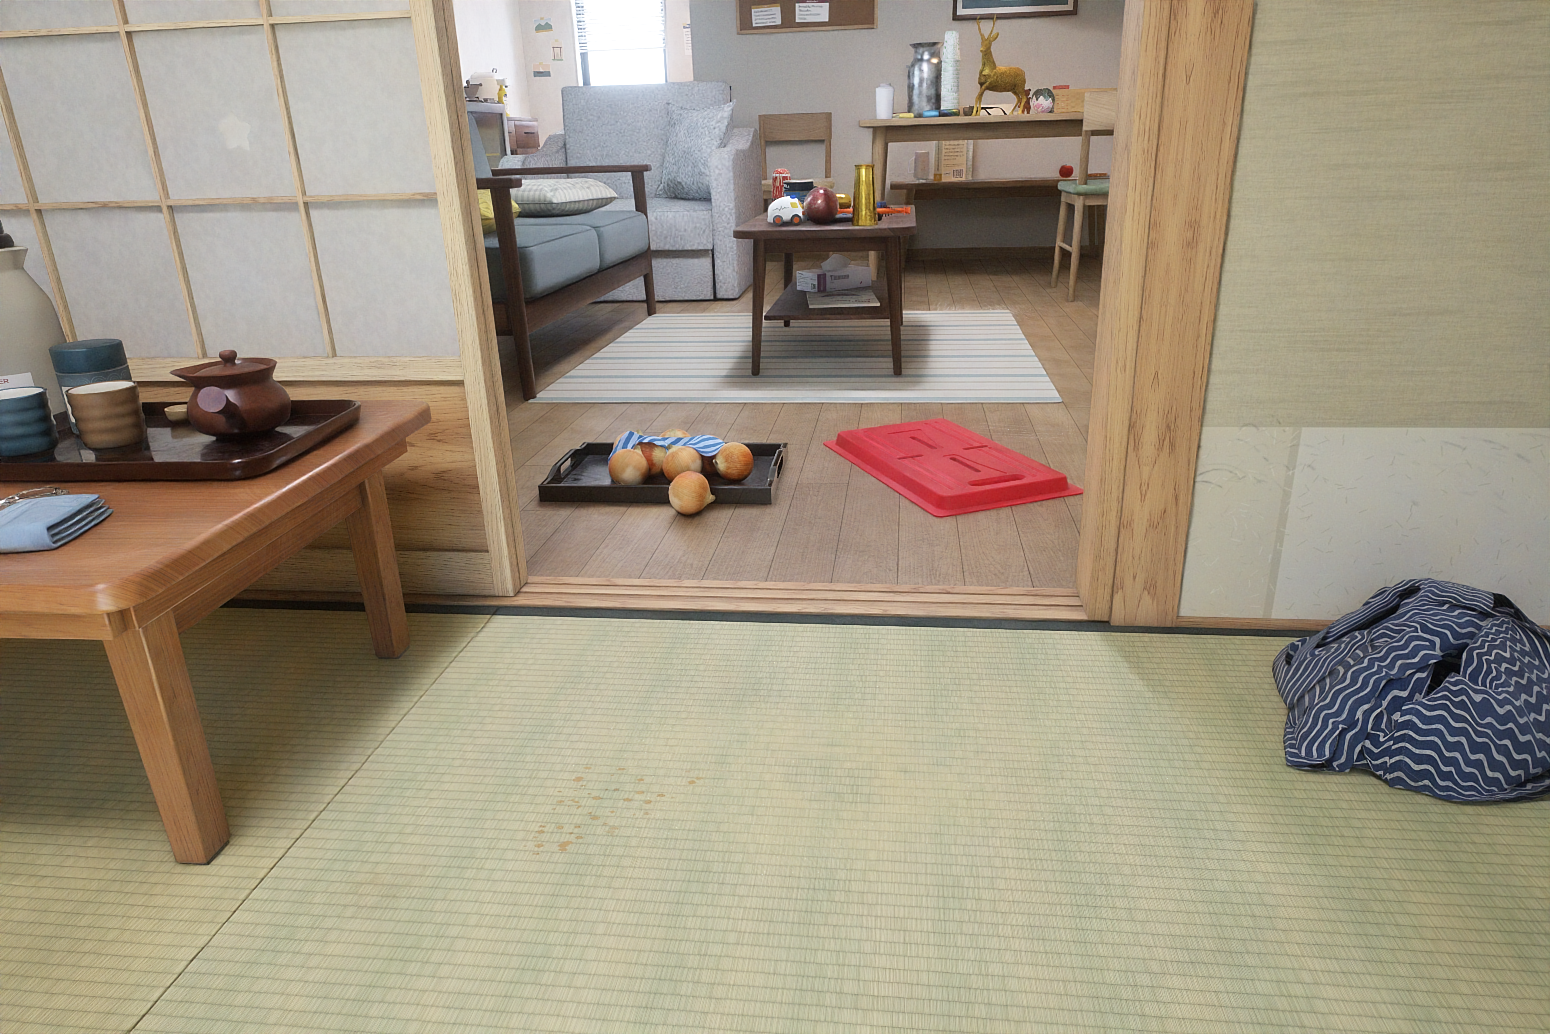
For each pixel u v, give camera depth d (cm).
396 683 128.2
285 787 107.7
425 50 123.8
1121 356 124.5
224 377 109.1
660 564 161.9
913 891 89.9
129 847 99.1
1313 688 110.1
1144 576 133.9
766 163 537.8
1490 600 109.6
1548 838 94.0
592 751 112.4
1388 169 114.0
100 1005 80.6
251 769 111.1
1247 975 79.9
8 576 79.2
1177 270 119.5
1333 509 128.7
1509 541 127.4
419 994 80.6
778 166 548.4
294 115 131.3
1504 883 88.6
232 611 150.1
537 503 191.7
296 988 81.6
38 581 78.0
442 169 128.8
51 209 140.1
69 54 132.0
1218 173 115.2
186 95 132.1
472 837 98.9
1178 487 129.0
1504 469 124.3
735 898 89.8
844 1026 76.4
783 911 88.1
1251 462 127.8
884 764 108.3
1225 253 119.3
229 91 131.2
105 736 118.4
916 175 512.8
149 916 89.9
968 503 181.1
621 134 467.5
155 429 119.0
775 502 188.1
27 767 112.8
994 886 90.2
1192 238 118.0
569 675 128.7
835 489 194.1
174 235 138.3
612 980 81.4
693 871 93.3
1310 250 118.0
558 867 94.4
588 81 784.3
